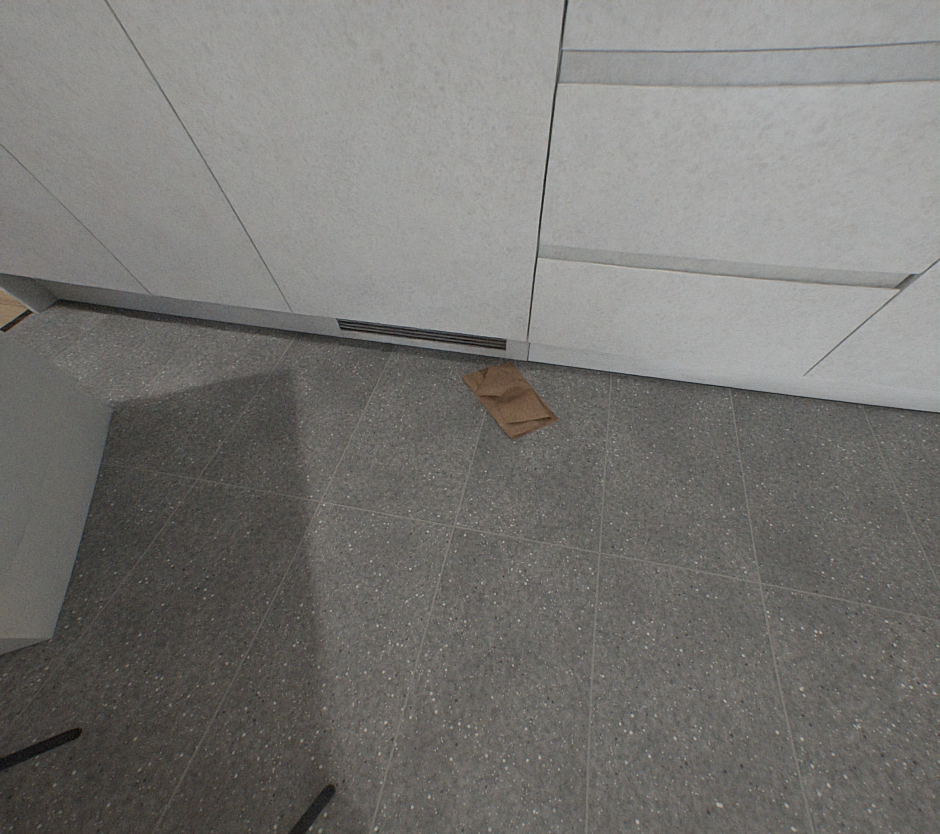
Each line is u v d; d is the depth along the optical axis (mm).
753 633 779
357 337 1238
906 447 1003
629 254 771
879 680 741
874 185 600
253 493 960
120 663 772
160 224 912
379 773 675
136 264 1040
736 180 620
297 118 665
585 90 562
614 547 874
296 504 942
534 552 871
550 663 755
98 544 899
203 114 692
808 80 532
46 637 791
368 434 1049
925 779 675
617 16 501
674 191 648
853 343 832
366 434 1049
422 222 779
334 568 859
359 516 923
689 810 649
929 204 611
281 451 1024
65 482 910
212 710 728
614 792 659
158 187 831
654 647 767
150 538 903
